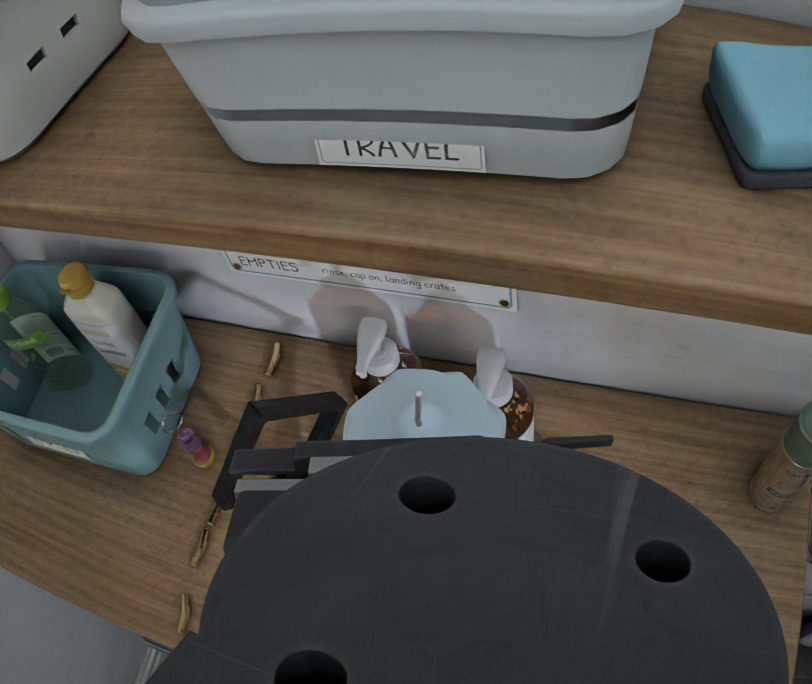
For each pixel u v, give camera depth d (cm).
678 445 66.3
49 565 67.6
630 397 70.1
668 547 7.5
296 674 6.2
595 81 22.3
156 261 75.4
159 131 33.8
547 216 26.8
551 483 8.4
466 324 69.1
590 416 69.6
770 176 25.5
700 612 6.5
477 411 27.2
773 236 24.8
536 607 6.7
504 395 55.5
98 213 31.2
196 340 81.9
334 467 8.4
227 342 81.1
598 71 21.8
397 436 25.2
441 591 6.8
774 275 23.9
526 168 27.0
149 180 31.7
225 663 5.8
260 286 73.7
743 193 26.2
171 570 66.0
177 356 73.0
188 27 22.2
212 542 67.3
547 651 6.2
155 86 36.5
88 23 36.0
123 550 67.8
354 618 6.4
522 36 21.1
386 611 6.5
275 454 19.2
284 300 74.8
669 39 32.6
